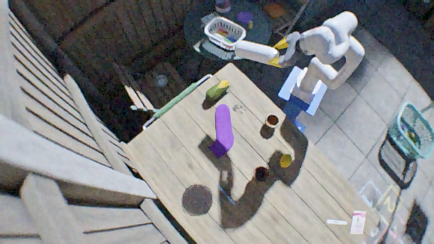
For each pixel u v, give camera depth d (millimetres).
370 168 1917
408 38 2490
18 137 293
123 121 2120
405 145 1971
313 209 1049
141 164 1142
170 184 1108
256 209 1061
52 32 1113
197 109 1240
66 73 1093
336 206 1047
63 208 317
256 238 1011
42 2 924
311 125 2079
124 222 615
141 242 607
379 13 2628
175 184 1108
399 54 2381
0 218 191
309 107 1251
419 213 1706
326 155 1979
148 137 1191
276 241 1002
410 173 1869
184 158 1152
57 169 370
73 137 731
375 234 1688
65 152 458
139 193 812
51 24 1071
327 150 1995
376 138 2016
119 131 1660
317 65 1026
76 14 1164
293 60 799
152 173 1127
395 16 2631
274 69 2284
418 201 1753
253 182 1106
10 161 238
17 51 614
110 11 1302
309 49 737
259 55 924
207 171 1129
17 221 223
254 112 1229
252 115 1224
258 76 2258
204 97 1263
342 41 729
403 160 1922
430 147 1726
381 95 2178
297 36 811
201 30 1583
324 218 1030
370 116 2098
